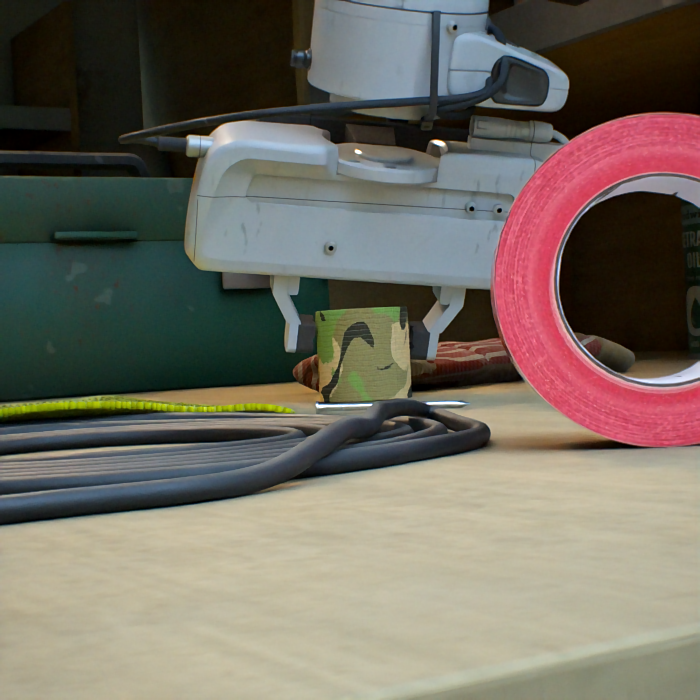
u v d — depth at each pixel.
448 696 0.134
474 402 0.665
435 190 0.725
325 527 0.247
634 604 0.164
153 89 2.874
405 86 0.674
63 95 2.452
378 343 0.737
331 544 0.226
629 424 0.369
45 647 0.158
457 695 0.135
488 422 0.511
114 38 2.812
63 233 1.084
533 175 0.378
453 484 0.307
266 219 0.716
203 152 0.711
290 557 0.215
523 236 0.370
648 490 0.276
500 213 0.731
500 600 0.171
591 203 0.369
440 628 0.157
